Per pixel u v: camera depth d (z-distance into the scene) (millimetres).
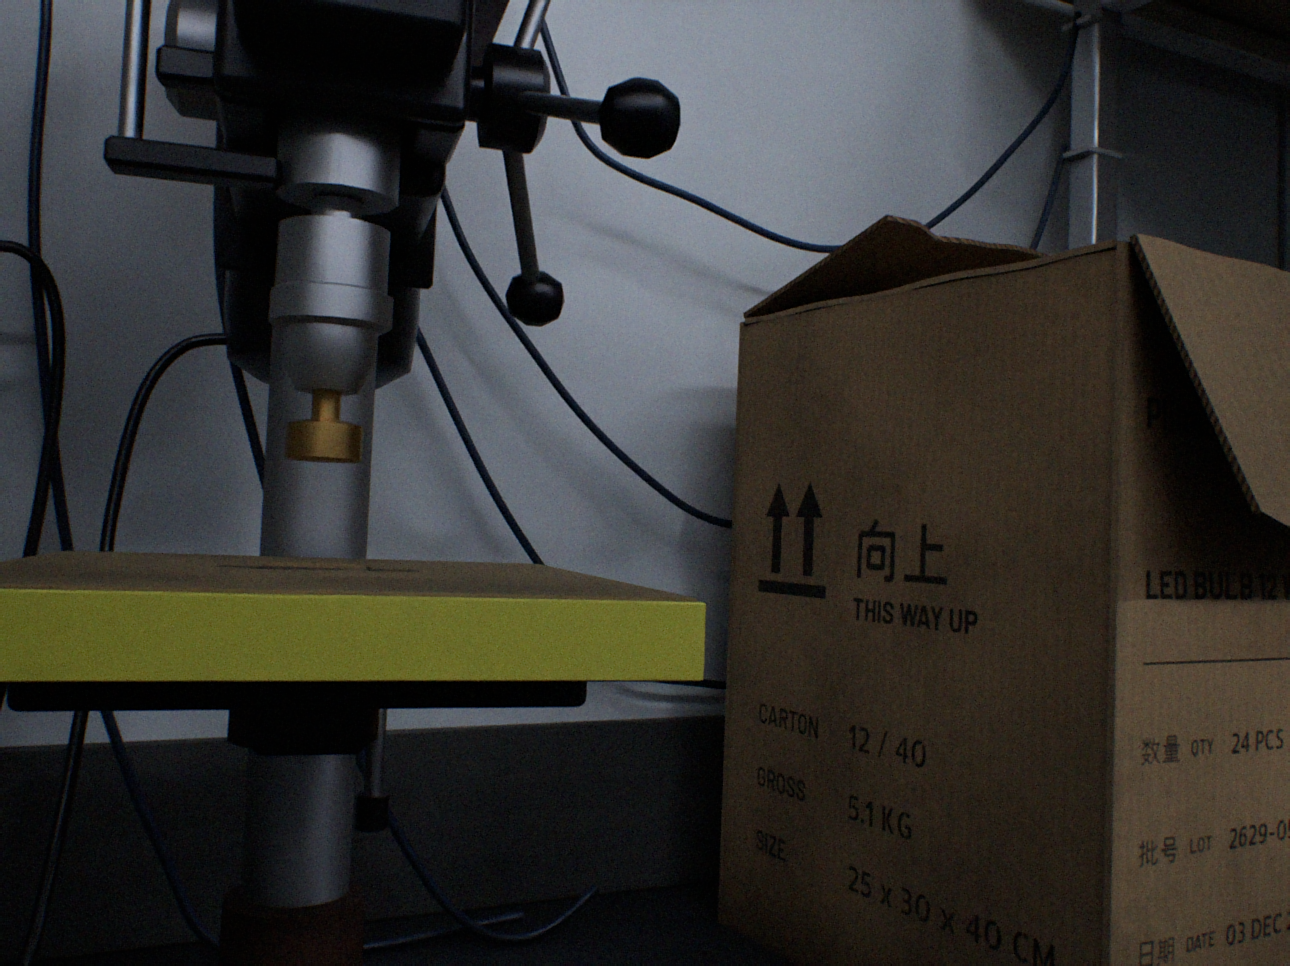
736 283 893
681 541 866
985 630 594
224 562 410
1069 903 544
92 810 678
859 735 666
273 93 389
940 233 985
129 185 703
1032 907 562
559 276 827
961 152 998
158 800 694
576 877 813
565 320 829
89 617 267
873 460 672
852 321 697
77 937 673
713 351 883
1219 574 571
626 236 852
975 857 592
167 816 696
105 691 321
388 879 754
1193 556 563
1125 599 536
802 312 743
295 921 484
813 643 706
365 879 748
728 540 884
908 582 641
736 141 897
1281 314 582
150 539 703
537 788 802
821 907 688
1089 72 975
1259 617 584
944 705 614
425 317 783
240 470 727
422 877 695
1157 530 549
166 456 708
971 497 608
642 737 839
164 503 707
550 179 826
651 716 851
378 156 415
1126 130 1089
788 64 920
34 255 610
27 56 680
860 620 671
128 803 687
